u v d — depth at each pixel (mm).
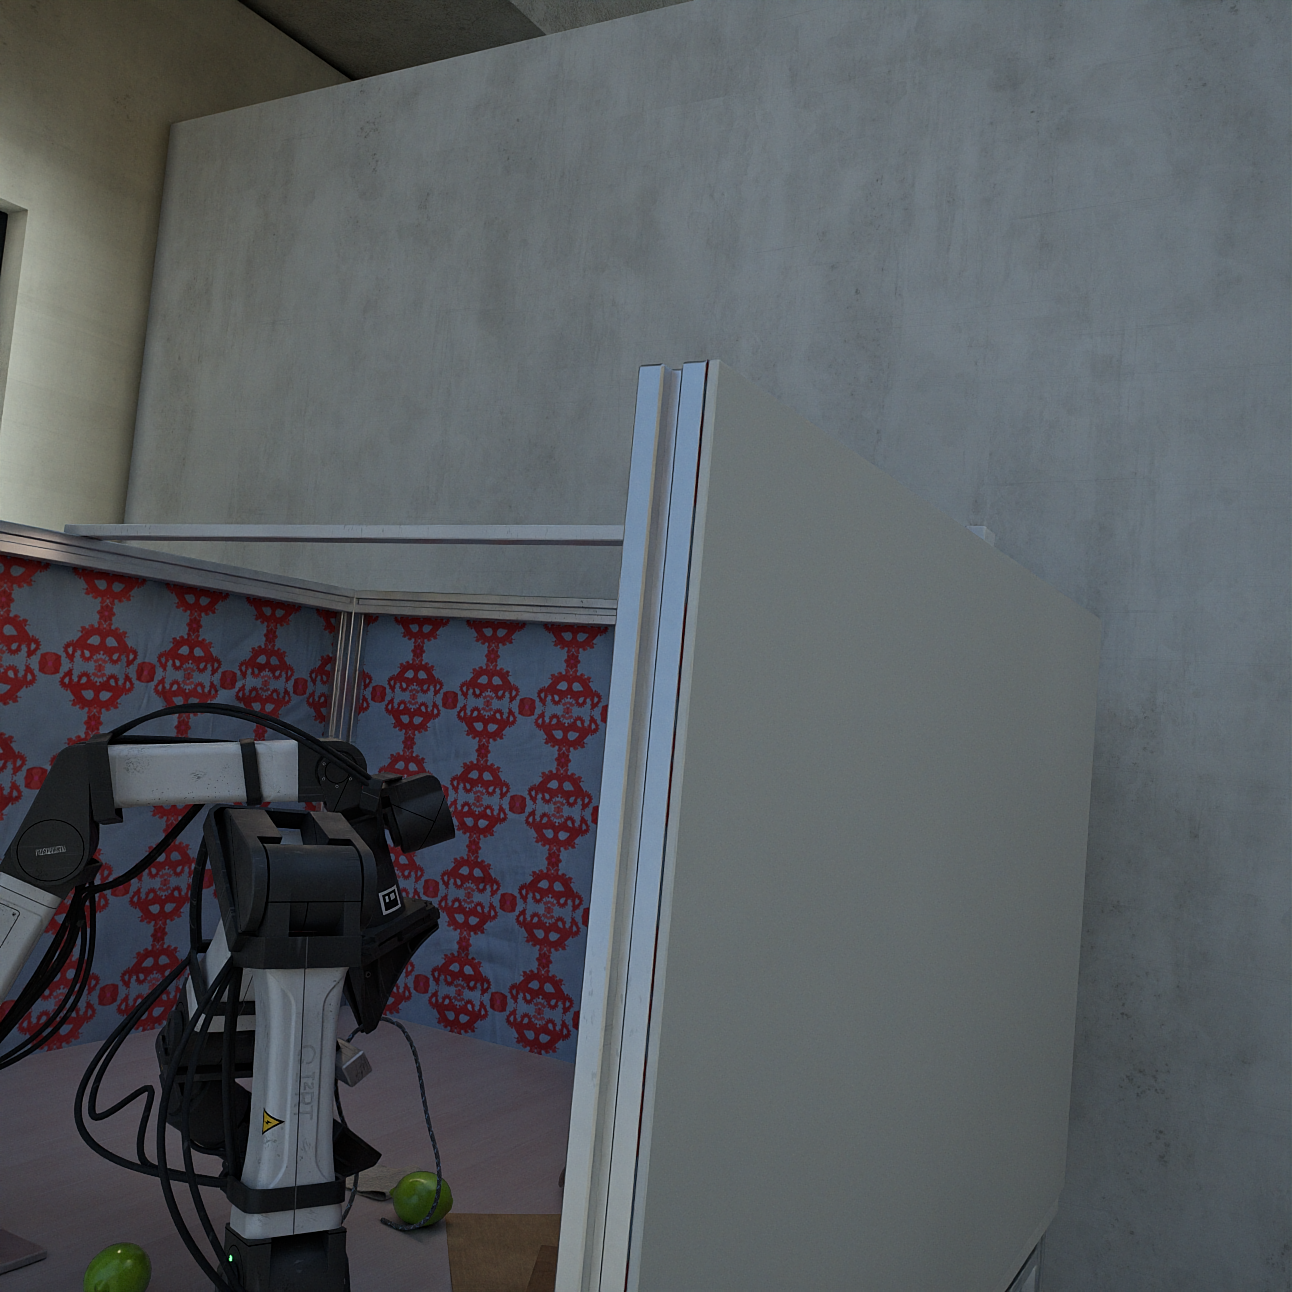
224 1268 808
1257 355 1779
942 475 1990
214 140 2947
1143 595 1822
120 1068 1666
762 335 2175
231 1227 854
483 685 2038
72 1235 1163
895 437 2035
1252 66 1821
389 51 3413
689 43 2311
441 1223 1264
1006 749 1163
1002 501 1938
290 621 2066
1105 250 1899
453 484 2483
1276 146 1794
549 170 2443
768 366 2163
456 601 2032
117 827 1792
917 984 949
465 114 2566
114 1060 1698
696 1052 622
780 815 701
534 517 2377
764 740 677
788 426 685
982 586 1060
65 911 1725
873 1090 868
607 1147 604
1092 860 1820
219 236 2904
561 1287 599
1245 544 1762
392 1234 1227
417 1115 1586
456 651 2072
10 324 2715
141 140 2964
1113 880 1803
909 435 2024
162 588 1840
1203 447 1802
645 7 3680
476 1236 1237
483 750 2025
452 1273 1150
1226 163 1826
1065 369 1911
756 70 2235
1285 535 1738
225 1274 826
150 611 1824
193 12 3075
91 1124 1451
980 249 1996
